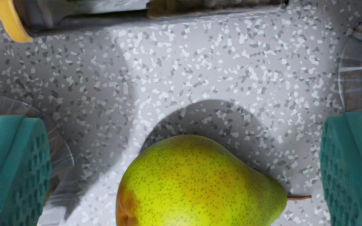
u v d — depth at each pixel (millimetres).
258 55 360
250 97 362
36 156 138
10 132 135
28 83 358
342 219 128
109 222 368
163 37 357
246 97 362
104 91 360
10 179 123
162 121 362
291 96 363
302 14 358
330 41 360
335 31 359
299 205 370
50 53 357
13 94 358
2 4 265
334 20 359
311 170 368
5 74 357
